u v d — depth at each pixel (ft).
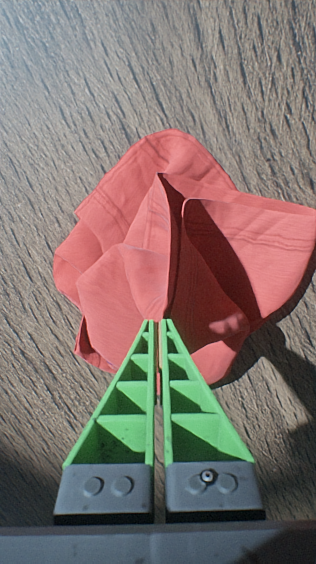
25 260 0.841
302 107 0.742
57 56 0.707
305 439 1.019
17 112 0.739
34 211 0.804
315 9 0.686
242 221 0.802
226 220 0.797
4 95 0.728
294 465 1.049
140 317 0.782
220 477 0.287
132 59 0.710
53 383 0.949
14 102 0.733
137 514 0.266
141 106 0.738
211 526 0.236
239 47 0.706
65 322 0.893
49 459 1.031
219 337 0.649
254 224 0.806
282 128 0.755
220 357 0.811
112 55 0.708
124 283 0.756
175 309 0.556
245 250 0.824
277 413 0.988
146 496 0.276
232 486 0.280
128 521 0.270
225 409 0.982
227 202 0.782
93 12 0.684
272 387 0.961
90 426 0.336
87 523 0.270
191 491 0.278
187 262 0.633
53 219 0.811
